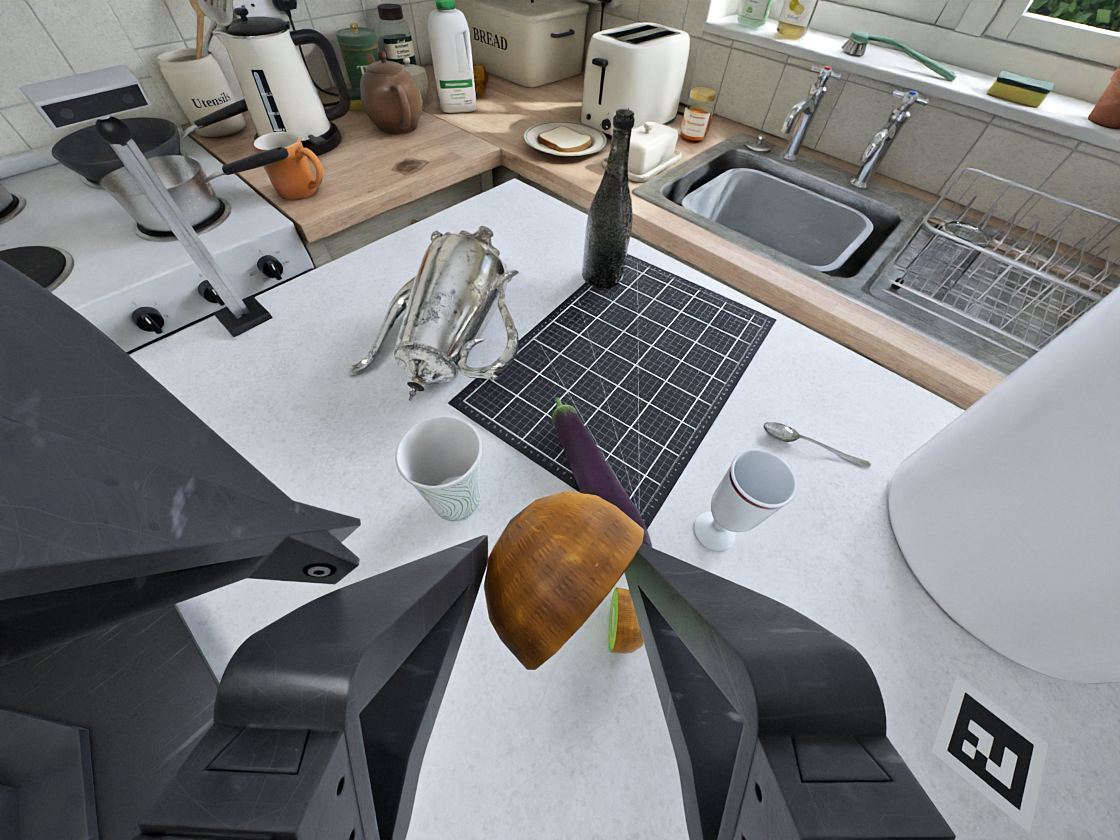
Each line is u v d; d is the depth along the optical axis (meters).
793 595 0.442
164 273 0.689
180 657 0.353
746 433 0.563
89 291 0.654
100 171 0.799
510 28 1.186
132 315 0.685
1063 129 0.788
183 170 0.781
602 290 0.722
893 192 0.976
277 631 0.068
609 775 0.350
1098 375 0.295
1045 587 0.338
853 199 0.973
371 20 1.181
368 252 0.761
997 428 0.370
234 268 0.760
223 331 0.630
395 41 1.167
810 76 1.018
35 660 0.345
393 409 0.560
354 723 0.063
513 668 0.392
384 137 1.025
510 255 0.774
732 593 0.090
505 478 0.508
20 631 0.057
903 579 0.457
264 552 0.074
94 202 0.804
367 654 0.065
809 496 0.512
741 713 0.065
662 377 0.611
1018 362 0.663
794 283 0.750
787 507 0.502
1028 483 0.335
